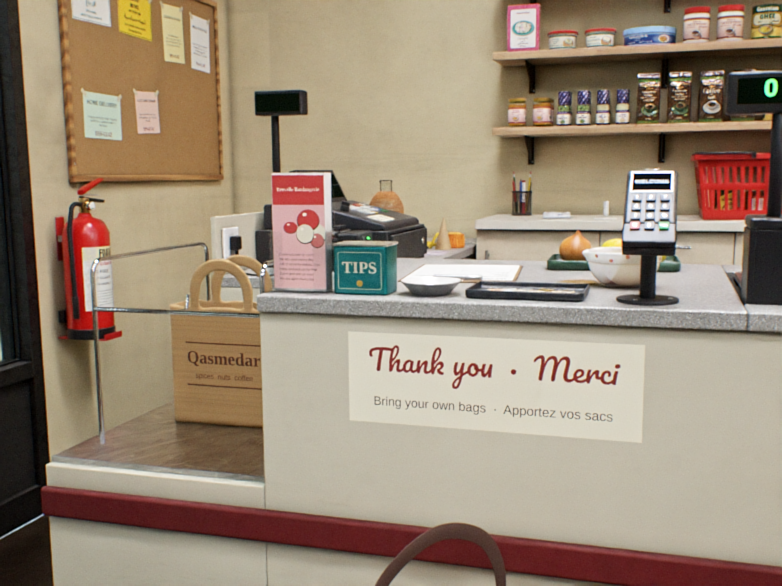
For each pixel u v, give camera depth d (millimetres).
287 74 3887
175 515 1697
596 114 3349
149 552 1754
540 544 1495
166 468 1738
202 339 2003
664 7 3401
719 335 1382
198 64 3677
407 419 1554
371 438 1580
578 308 1428
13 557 2550
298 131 3910
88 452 1834
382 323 1542
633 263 1594
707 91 3217
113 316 2908
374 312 1531
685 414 1415
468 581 1565
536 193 3646
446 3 3643
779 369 1364
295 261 1614
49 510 1783
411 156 3778
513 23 3383
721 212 3111
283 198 1603
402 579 1601
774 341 1360
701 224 3053
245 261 2052
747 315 1359
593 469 1471
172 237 3553
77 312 2811
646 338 1415
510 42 3397
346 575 1633
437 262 2144
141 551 1759
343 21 3780
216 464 1750
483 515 1539
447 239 3199
